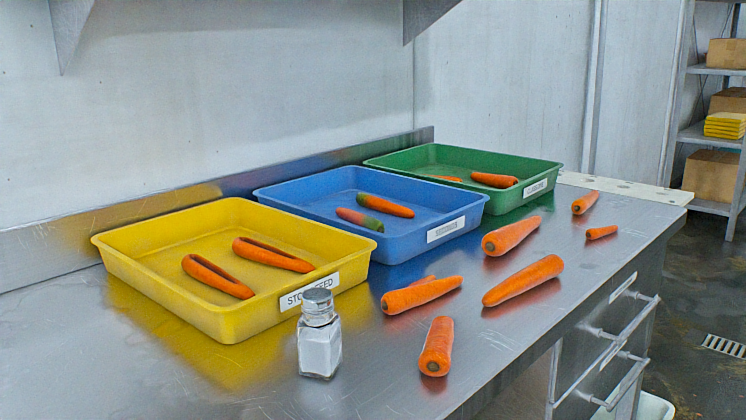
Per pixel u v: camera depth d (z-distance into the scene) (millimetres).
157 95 1016
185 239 1060
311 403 613
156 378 660
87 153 946
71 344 732
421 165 1551
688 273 2889
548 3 1988
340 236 936
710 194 3432
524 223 1045
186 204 1081
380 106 1456
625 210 1190
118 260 882
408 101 1534
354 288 873
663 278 2842
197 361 692
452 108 1689
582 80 2323
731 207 3218
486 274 910
